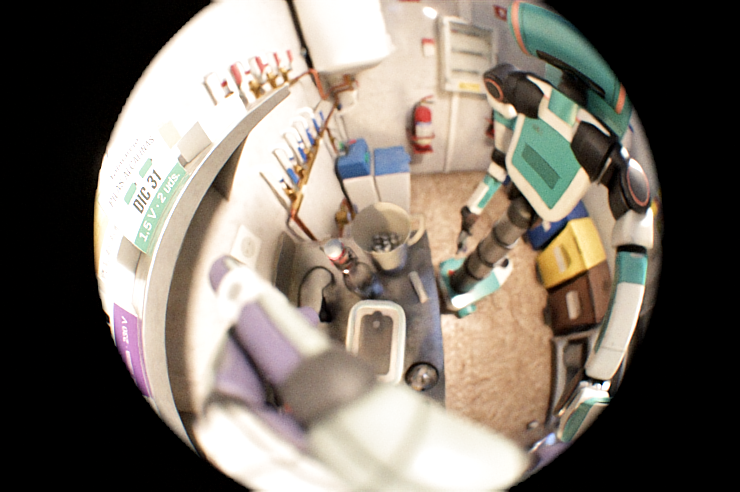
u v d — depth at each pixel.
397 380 0.286
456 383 0.897
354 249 0.549
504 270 1.059
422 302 0.440
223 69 0.184
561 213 0.245
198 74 0.117
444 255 1.422
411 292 0.458
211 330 0.209
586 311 0.509
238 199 0.347
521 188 0.356
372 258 0.434
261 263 0.419
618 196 0.078
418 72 0.982
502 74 0.224
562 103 0.124
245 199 0.373
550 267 0.995
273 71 0.396
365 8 0.336
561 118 0.146
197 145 0.094
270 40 0.300
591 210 0.727
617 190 0.078
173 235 0.057
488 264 0.654
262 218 0.441
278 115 0.492
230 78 0.224
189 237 0.202
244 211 0.369
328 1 0.254
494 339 1.005
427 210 1.671
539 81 0.148
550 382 0.611
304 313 0.081
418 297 0.448
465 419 0.703
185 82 0.094
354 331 0.356
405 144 1.608
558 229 0.893
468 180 1.798
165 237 0.050
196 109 0.164
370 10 0.355
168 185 0.063
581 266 0.630
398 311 0.364
